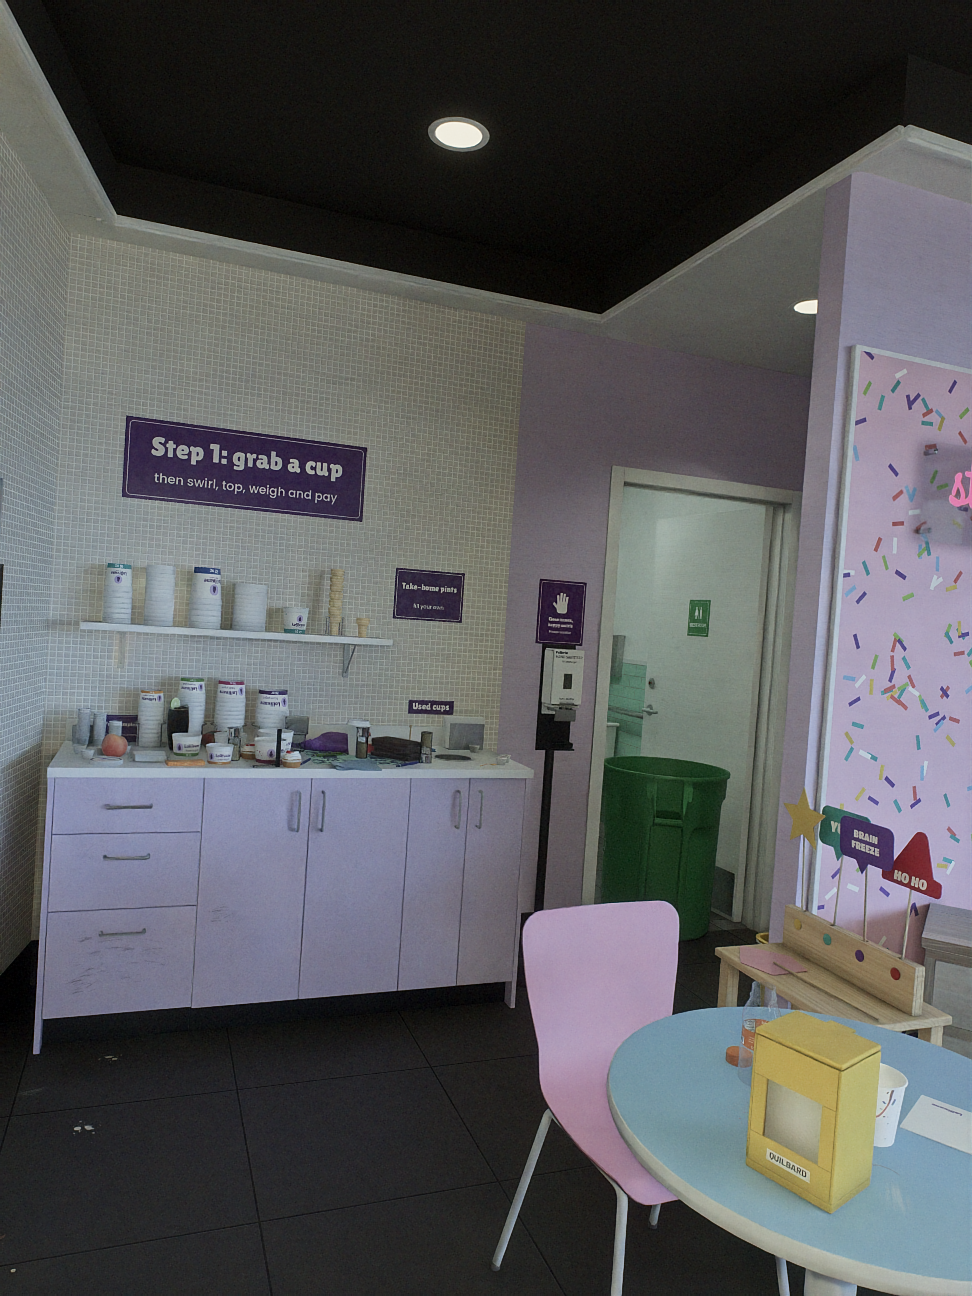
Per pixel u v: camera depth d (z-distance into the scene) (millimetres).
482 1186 2270
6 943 2983
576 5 2136
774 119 2549
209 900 2931
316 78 2500
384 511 3630
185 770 2861
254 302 3414
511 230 3385
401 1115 2568
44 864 2754
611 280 3670
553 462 3881
